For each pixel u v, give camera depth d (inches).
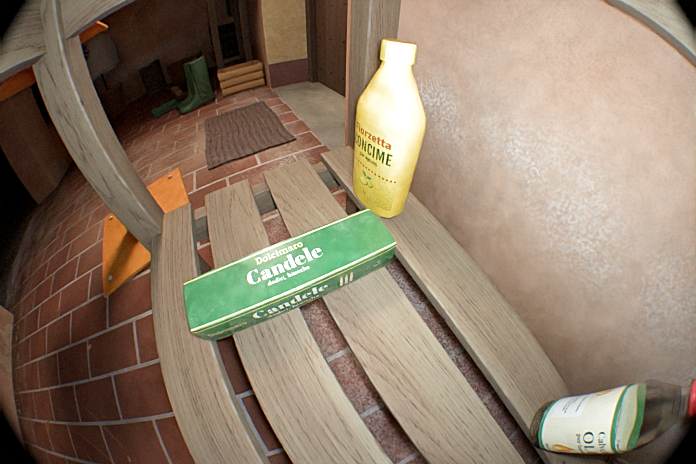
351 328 9.88
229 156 33.50
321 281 9.41
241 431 6.38
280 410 7.29
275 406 7.39
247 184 15.77
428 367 8.67
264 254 9.98
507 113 9.47
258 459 5.60
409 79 8.16
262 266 9.59
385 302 10.73
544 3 4.08
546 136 8.00
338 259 9.97
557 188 8.47
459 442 6.18
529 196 10.28
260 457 5.73
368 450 6.29
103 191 8.11
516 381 7.68
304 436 6.62
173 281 10.63
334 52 44.17
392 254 11.19
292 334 9.57
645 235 4.12
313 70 55.15
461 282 11.39
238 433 6.29
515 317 9.91
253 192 16.35
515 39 6.67
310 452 6.14
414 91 8.45
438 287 11.23
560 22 4.11
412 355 9.07
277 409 7.31
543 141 8.27
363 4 9.25
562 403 5.15
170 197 27.23
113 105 60.27
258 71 54.01
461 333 9.69
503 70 8.32
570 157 7.20
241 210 14.16
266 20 39.75
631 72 2.44
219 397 7.24
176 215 13.75
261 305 8.48
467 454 5.69
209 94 49.97
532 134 8.69
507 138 10.19
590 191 6.71
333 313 10.32
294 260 9.86
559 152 7.67
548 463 4.03
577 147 6.65
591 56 3.84
